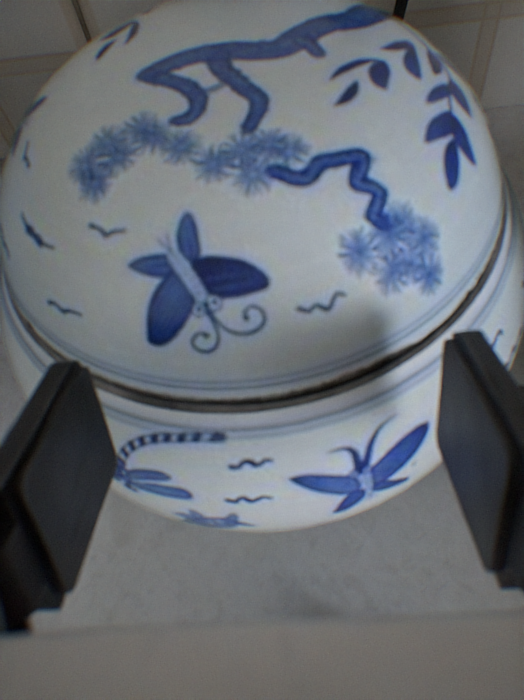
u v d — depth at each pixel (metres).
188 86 0.134
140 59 0.144
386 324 0.128
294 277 0.119
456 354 0.108
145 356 0.128
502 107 0.366
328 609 0.215
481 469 0.097
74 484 0.109
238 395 0.130
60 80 0.151
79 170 0.130
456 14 0.316
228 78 0.134
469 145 0.137
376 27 0.146
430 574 0.217
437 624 0.057
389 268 0.123
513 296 0.158
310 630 0.057
